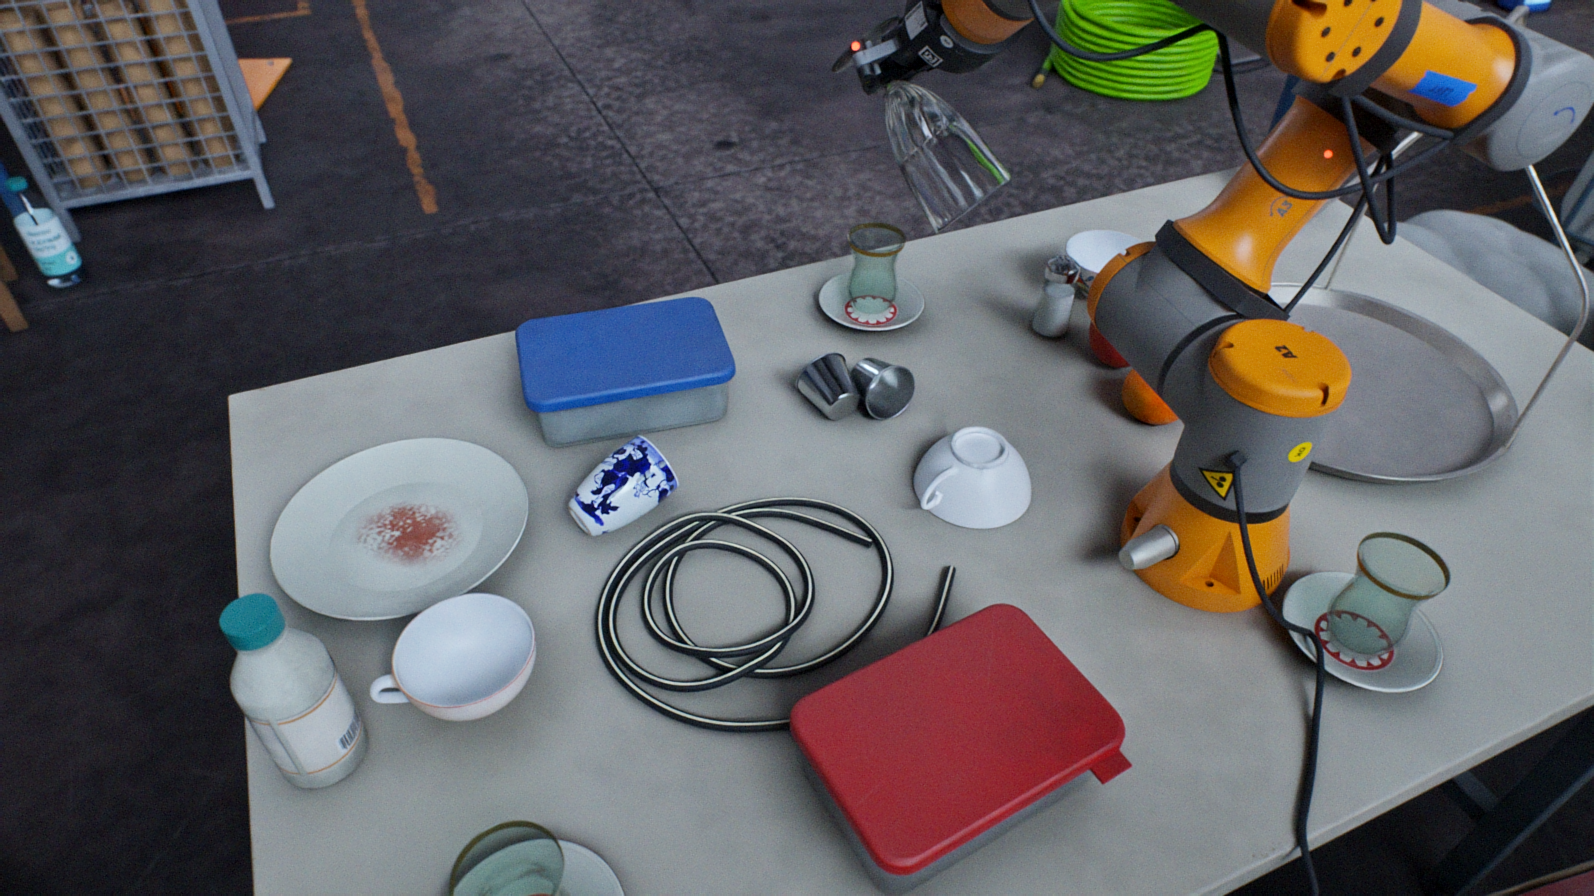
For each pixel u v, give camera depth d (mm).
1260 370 677
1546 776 1162
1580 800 1477
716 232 2618
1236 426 696
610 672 733
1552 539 849
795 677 733
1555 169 2974
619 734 696
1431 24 554
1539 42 607
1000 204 2756
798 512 846
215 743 1503
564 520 844
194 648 1628
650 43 3562
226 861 1372
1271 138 736
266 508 847
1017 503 847
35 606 1684
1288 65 519
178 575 1739
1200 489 744
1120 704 721
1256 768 686
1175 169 2928
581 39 3577
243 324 2281
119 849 1381
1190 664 748
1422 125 596
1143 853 640
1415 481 883
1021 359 1020
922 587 798
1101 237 1119
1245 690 732
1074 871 630
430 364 996
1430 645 746
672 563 801
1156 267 777
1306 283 750
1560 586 811
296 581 769
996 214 2715
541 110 3140
